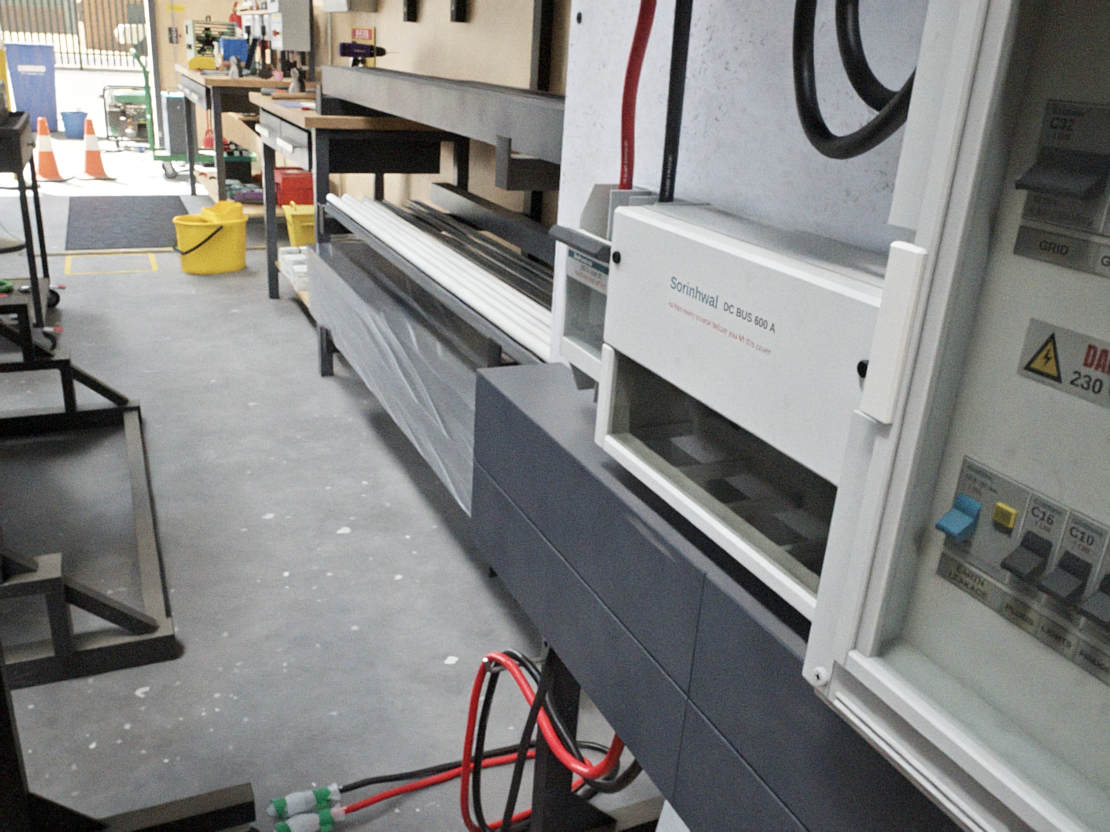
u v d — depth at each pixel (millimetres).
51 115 9977
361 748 1625
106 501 2400
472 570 2199
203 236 4586
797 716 546
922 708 403
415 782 1540
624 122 757
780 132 656
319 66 5602
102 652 1750
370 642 1912
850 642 440
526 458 880
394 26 4171
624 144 774
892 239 572
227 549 2218
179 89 8330
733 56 695
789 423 532
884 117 452
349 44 3948
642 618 705
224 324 3897
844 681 454
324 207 2675
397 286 2570
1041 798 356
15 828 1194
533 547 887
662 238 634
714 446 760
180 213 6124
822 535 658
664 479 670
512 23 3021
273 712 1696
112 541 2217
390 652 1885
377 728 1675
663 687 687
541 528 864
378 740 1646
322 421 2987
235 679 1775
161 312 4004
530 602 907
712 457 773
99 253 4926
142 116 9097
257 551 2218
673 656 669
